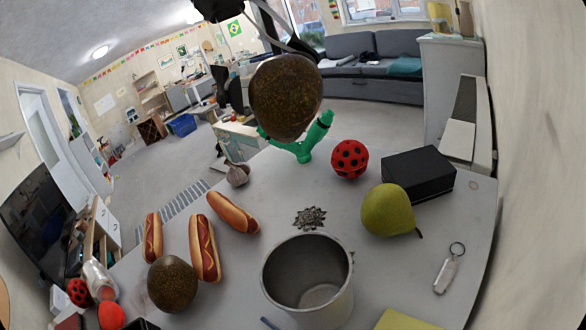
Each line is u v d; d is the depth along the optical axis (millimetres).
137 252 352
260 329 200
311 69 179
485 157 348
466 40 787
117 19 1899
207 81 5761
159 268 211
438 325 139
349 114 2356
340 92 2717
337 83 2665
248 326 205
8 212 266
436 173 266
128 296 256
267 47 4421
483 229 203
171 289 201
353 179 378
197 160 2478
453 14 1713
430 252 218
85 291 222
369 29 2758
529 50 112
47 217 662
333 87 2750
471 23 800
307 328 176
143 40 3924
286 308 130
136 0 1737
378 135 1846
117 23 2029
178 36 5094
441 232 233
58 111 1798
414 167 292
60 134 1722
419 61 1996
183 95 5376
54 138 1628
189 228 318
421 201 283
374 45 2558
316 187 389
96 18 1418
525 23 100
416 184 265
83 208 1151
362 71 2368
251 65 1322
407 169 294
